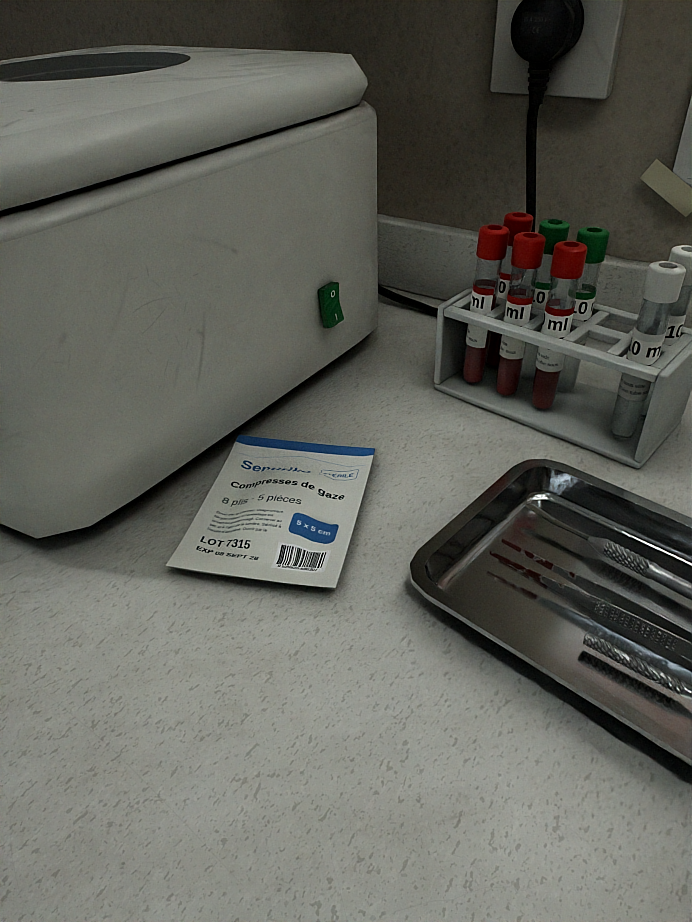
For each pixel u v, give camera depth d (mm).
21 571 337
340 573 318
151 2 611
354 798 240
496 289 434
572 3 402
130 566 336
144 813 239
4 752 259
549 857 222
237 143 346
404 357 496
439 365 444
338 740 257
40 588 327
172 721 267
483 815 233
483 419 427
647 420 361
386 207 575
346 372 482
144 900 216
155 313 323
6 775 252
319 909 212
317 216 398
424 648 290
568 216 488
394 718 264
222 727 264
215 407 381
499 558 320
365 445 410
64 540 354
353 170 411
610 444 392
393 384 466
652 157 437
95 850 229
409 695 272
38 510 323
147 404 338
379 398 452
